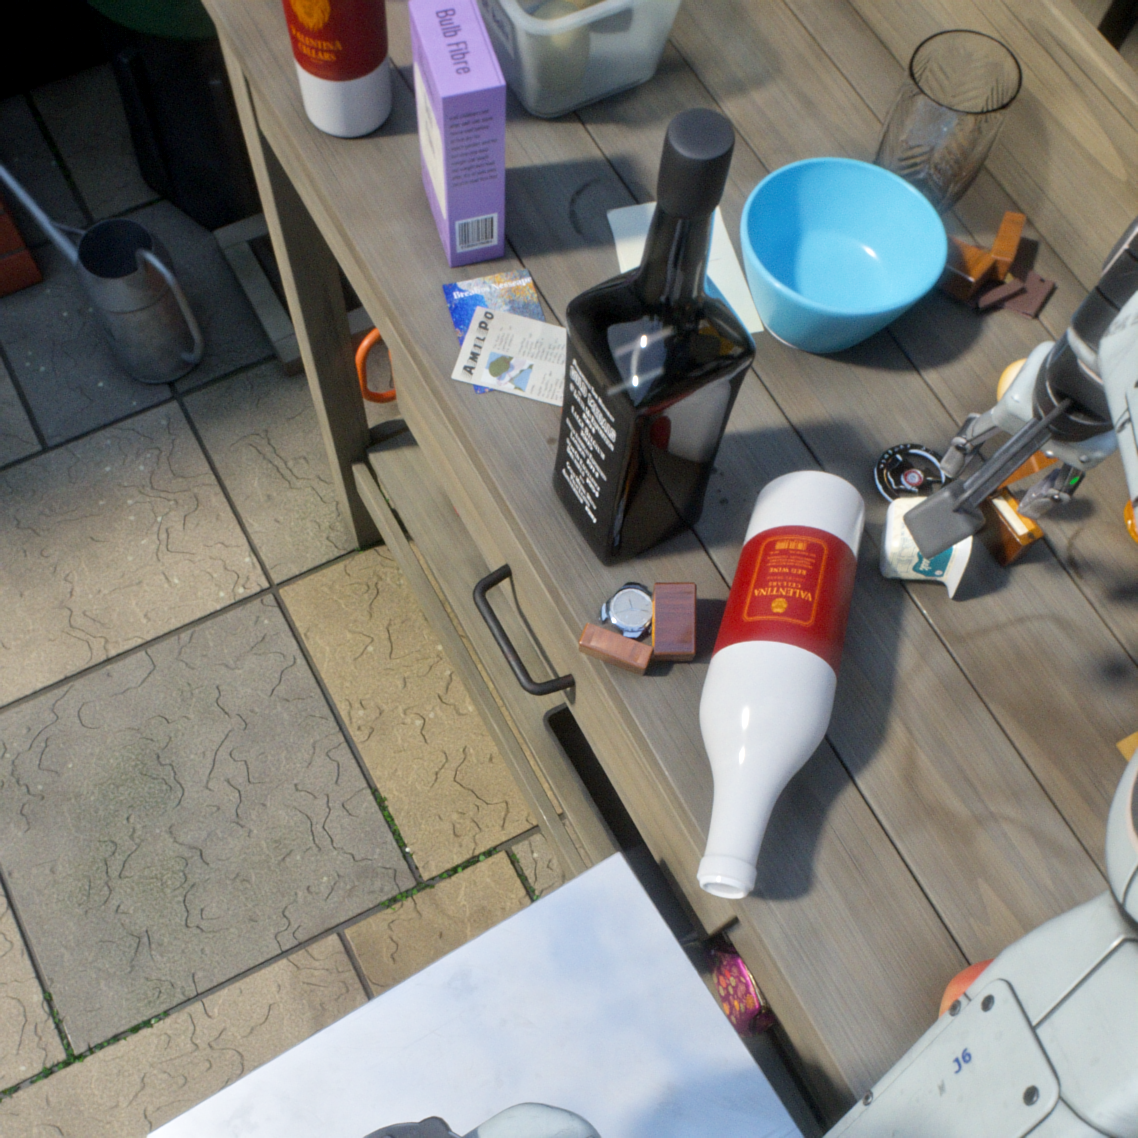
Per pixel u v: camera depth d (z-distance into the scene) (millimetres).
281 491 1672
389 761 1542
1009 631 654
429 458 830
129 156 1868
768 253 717
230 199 1758
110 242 1608
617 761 718
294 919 1474
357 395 1315
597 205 749
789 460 689
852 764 628
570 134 768
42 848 1502
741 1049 646
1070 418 393
